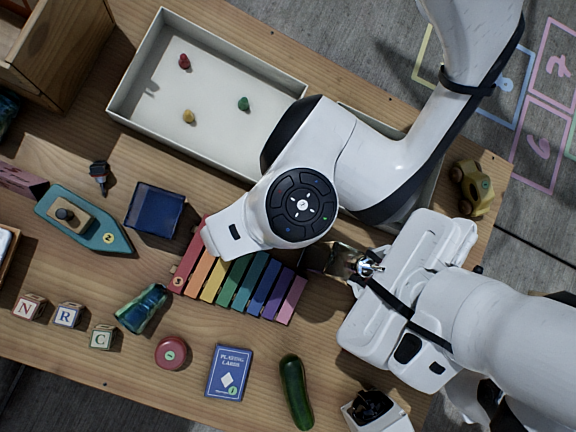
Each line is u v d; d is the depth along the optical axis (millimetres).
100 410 1306
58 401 1278
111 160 667
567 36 1864
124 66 680
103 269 655
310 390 729
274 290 701
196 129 701
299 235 355
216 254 537
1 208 624
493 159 851
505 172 857
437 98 372
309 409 689
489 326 307
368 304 447
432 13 317
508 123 1755
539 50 1818
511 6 296
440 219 439
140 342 663
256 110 728
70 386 1289
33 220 634
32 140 640
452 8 299
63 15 523
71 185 650
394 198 409
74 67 608
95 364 645
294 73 753
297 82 706
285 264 730
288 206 348
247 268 713
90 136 661
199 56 708
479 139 1716
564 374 253
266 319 716
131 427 1326
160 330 672
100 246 631
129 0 687
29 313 596
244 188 719
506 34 311
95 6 588
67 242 644
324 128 385
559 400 256
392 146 417
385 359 408
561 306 289
